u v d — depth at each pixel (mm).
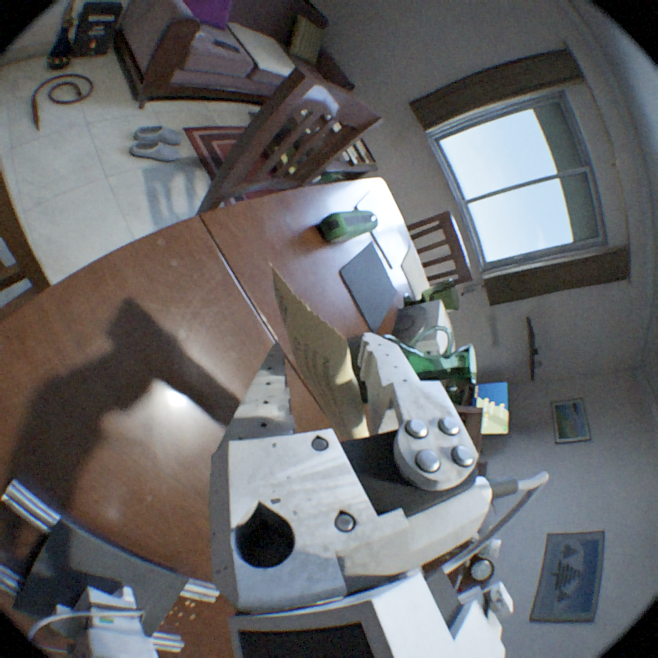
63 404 138
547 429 1698
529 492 59
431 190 1840
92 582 81
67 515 107
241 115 1253
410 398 66
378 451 58
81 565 83
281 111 312
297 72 245
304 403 369
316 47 1159
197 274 270
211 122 1071
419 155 1697
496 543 244
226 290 299
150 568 133
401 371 95
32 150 345
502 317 2120
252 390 80
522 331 2057
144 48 430
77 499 122
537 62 597
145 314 218
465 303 2283
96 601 59
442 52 976
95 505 134
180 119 913
